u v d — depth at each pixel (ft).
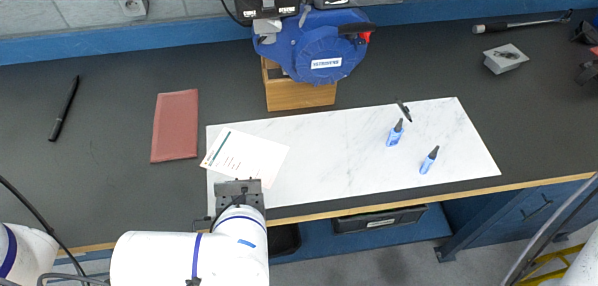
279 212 2.818
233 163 3.085
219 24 3.909
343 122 3.364
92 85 3.682
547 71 3.802
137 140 3.248
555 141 3.232
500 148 3.186
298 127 3.328
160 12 3.748
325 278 5.358
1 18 3.513
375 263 5.491
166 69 3.822
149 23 3.835
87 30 3.781
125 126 3.348
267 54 2.712
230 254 1.644
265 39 2.564
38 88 3.661
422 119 3.385
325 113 3.431
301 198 2.886
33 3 3.442
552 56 3.952
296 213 2.812
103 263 3.265
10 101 3.551
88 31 3.760
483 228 4.458
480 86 3.661
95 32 3.749
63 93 3.615
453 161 3.097
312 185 2.958
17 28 3.629
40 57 3.881
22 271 1.900
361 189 2.934
